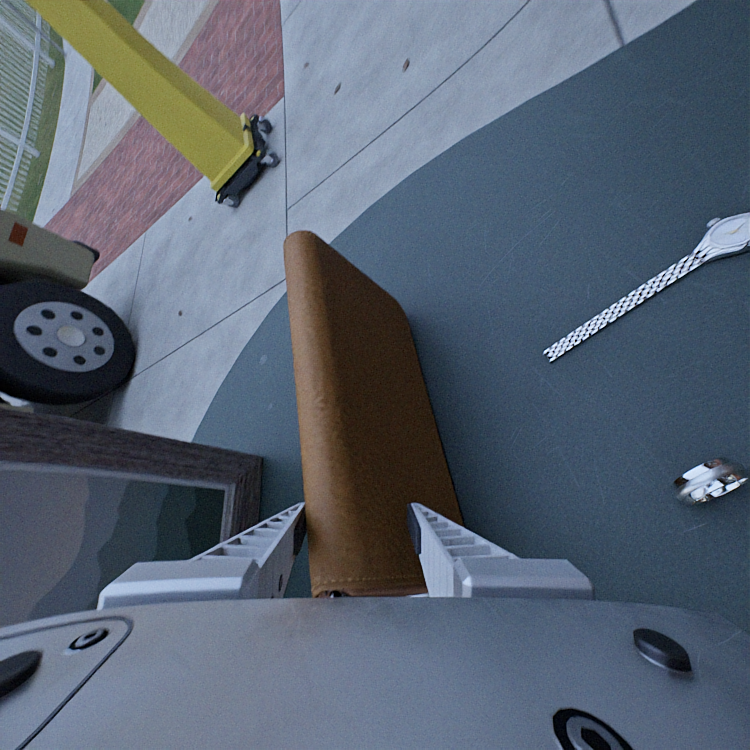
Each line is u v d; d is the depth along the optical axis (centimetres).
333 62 212.2
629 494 20.1
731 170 22.4
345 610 7.9
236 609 7.9
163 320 239.9
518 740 5.4
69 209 462.0
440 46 163.3
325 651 6.7
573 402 22.8
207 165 213.2
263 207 211.1
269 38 270.4
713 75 24.6
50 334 213.6
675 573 18.5
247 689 6.0
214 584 8.9
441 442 26.7
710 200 22.4
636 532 19.5
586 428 22.0
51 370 208.8
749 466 18.3
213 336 200.1
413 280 32.8
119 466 27.5
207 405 183.4
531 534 22.0
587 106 28.5
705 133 23.7
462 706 5.8
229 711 5.7
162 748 5.4
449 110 149.0
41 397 209.9
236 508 33.2
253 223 212.2
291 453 34.9
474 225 30.9
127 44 179.4
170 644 7.0
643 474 20.0
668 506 19.2
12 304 208.1
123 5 532.0
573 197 26.8
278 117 232.3
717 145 23.2
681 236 22.5
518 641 7.1
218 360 190.3
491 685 6.1
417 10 179.5
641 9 116.3
